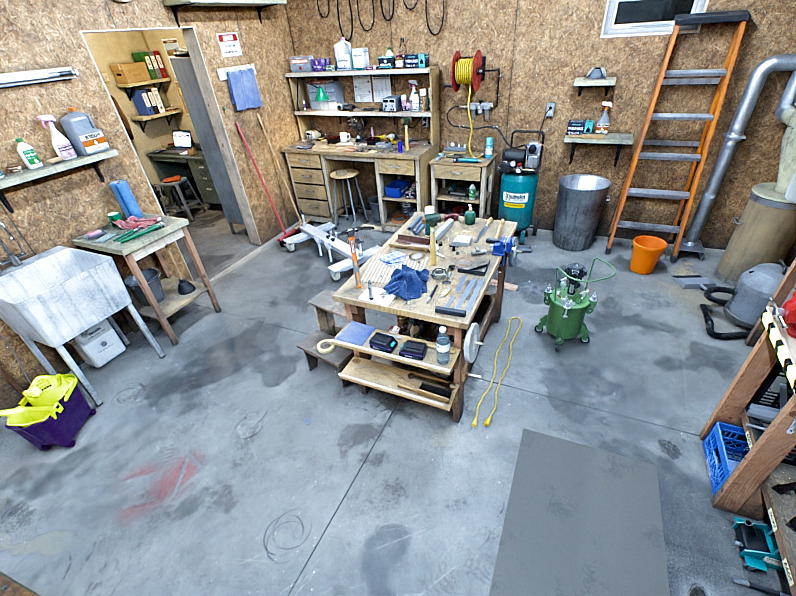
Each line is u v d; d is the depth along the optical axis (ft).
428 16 11.991
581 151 12.377
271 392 8.630
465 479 6.703
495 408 7.847
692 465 6.646
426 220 6.856
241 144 12.984
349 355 8.259
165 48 16.468
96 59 15.218
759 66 9.356
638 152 11.004
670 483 6.419
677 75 9.964
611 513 6.089
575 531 5.912
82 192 9.126
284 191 15.286
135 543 6.192
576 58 11.110
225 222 16.837
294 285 12.244
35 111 8.088
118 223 9.458
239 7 11.930
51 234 8.740
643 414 7.540
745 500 5.744
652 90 10.831
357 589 5.489
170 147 18.131
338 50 13.009
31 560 6.084
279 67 13.835
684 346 8.964
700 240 12.314
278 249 14.379
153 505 6.684
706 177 11.447
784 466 5.518
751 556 5.341
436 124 13.382
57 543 6.270
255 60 12.844
